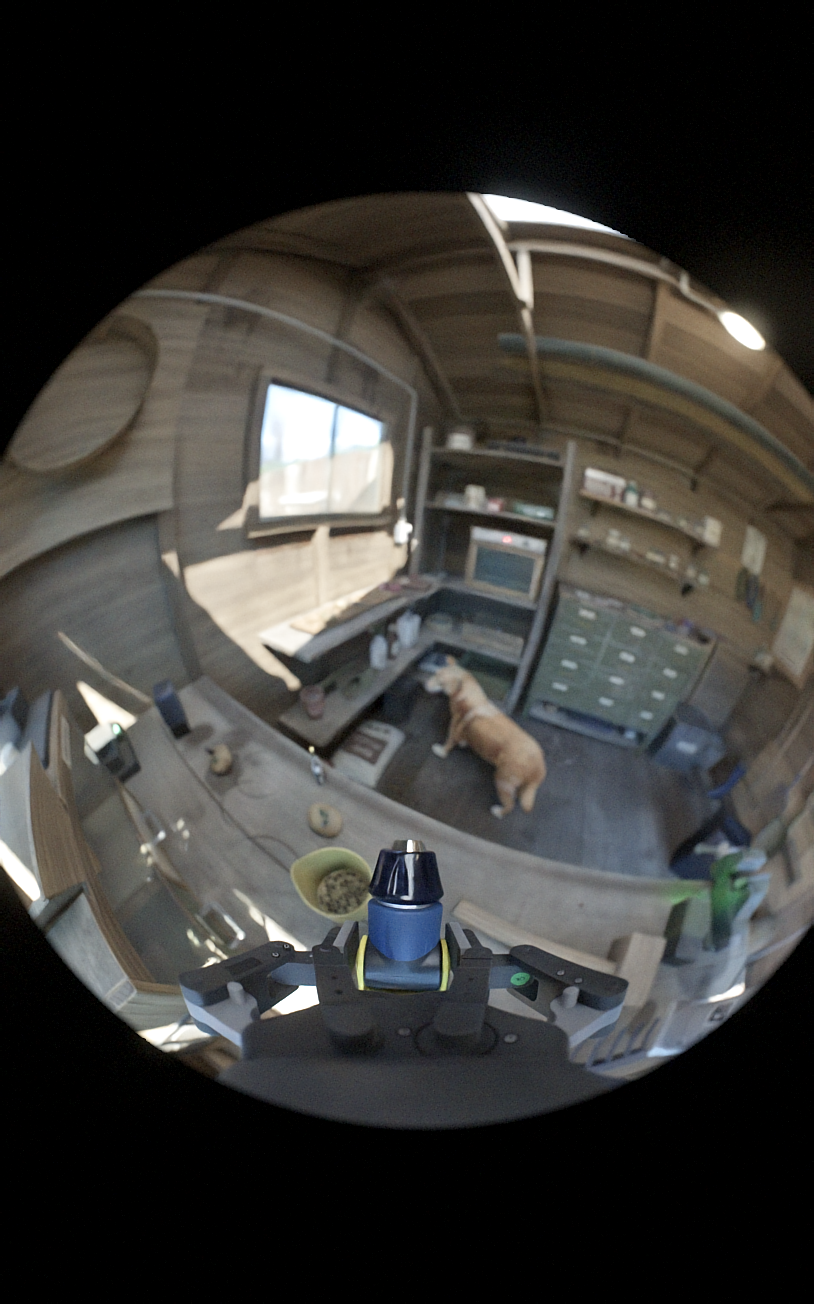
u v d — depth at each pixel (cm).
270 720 101.6
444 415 141.7
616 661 139.9
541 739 173.0
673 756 139.3
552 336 52.9
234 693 81.5
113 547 30.4
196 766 38.5
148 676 49.2
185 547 50.5
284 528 76.1
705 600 118.6
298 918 22.1
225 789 36.6
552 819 119.1
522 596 147.5
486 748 118.6
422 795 130.9
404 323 60.9
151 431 23.0
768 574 76.7
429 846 35.1
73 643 25.3
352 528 113.1
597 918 22.2
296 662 108.4
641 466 109.1
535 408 108.7
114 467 19.6
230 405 39.7
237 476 55.5
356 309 43.0
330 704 111.9
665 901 20.4
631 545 134.2
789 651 66.8
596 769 148.8
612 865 90.0
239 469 54.8
